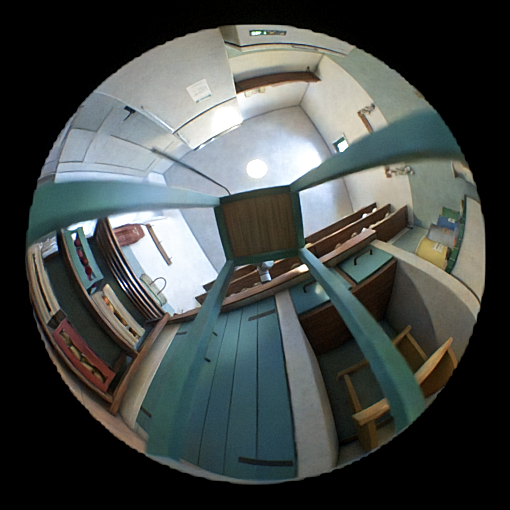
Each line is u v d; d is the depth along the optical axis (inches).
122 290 26.30
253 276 55.21
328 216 83.02
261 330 16.54
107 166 21.26
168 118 17.27
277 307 19.57
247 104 41.36
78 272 8.39
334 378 14.17
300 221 18.36
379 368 2.64
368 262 15.83
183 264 66.76
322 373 16.65
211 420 5.00
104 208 2.14
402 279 11.47
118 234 29.30
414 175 17.42
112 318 13.57
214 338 18.58
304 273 21.48
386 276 13.20
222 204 17.66
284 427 3.56
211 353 15.46
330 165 6.00
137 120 15.48
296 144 64.41
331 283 10.15
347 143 44.02
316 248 50.19
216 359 14.07
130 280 24.25
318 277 12.60
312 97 34.11
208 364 13.46
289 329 14.51
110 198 2.34
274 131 61.06
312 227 86.58
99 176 21.29
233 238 20.84
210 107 21.45
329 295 10.07
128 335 15.45
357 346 17.30
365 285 13.63
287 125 58.35
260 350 13.34
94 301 10.64
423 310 6.30
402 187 27.50
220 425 4.42
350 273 16.72
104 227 18.40
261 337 15.33
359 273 15.45
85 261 11.52
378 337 3.96
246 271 67.69
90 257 12.41
